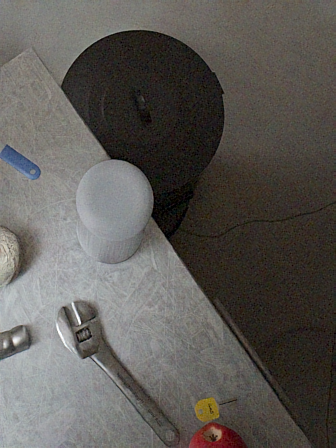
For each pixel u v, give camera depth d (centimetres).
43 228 114.1
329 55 216.1
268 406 105.3
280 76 214.4
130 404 105.8
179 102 152.7
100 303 110.3
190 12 221.5
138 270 111.7
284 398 115.1
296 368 188.9
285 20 220.0
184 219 201.7
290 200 202.7
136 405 104.8
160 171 148.8
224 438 97.7
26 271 112.1
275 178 204.8
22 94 121.2
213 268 197.3
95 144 118.2
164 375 106.9
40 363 107.8
